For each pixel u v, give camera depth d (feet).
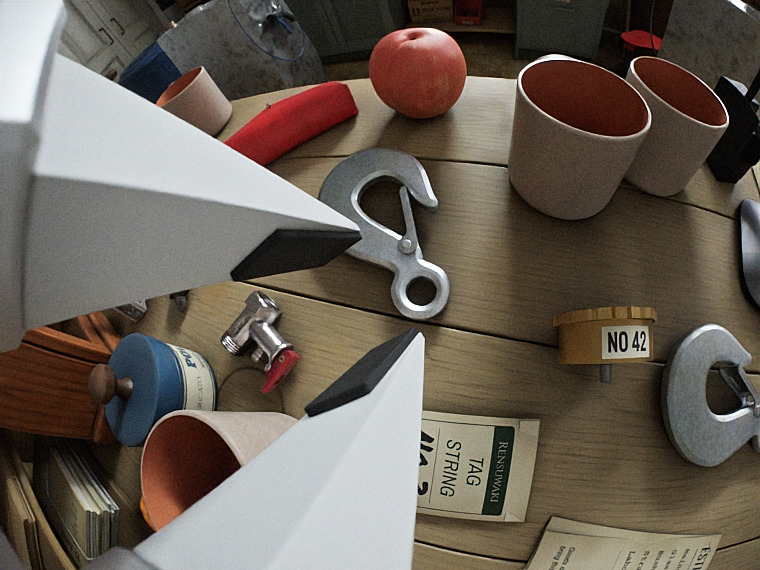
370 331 0.610
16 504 0.209
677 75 0.412
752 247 0.396
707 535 0.243
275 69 2.906
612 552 0.317
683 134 0.372
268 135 0.826
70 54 3.035
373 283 0.649
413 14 4.728
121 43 4.135
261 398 0.605
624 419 0.424
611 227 0.568
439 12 4.591
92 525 0.416
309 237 0.171
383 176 0.698
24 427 0.338
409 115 0.764
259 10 2.323
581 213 0.544
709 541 0.230
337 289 0.664
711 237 0.484
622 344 0.338
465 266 0.616
